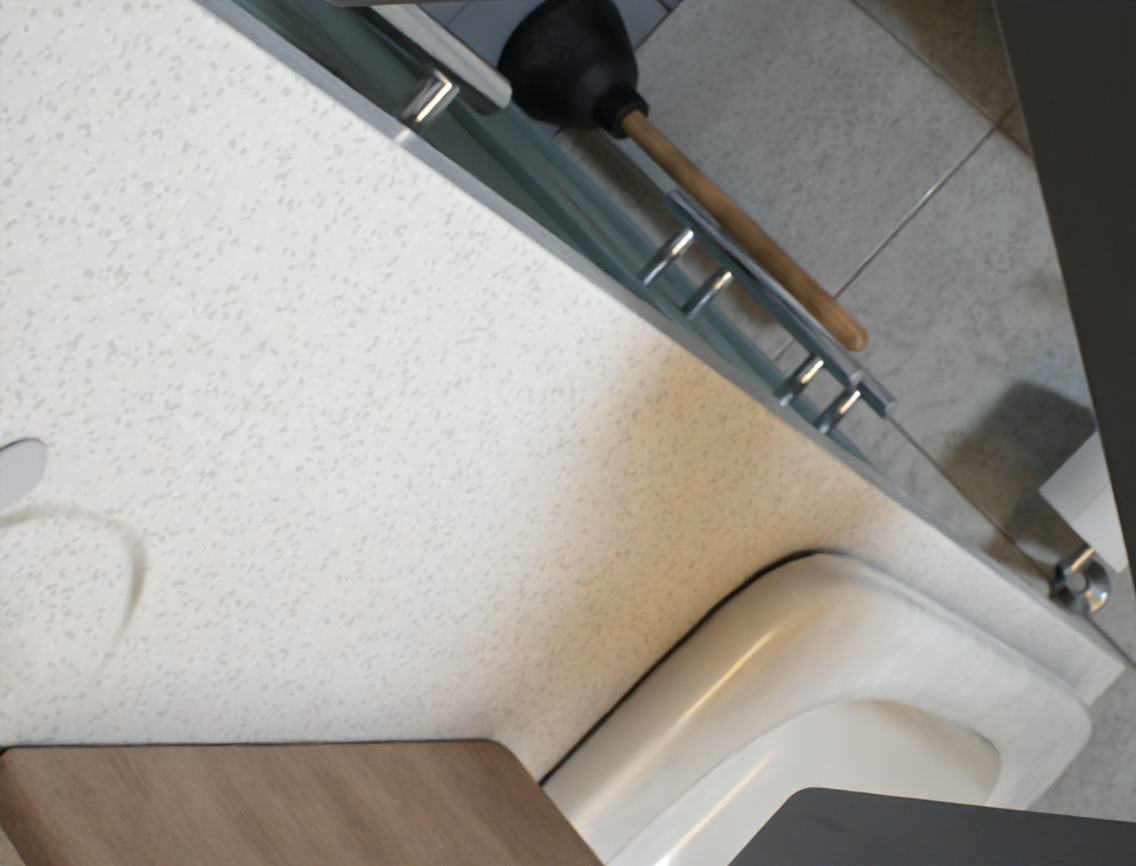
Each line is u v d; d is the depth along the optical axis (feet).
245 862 1.746
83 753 1.715
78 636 1.621
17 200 1.256
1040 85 0.250
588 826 2.403
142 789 1.731
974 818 0.533
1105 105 0.245
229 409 1.546
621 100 6.118
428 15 1.675
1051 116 0.251
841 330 5.700
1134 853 0.500
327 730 2.001
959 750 3.642
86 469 1.483
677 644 2.410
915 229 6.072
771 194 6.292
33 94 1.204
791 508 2.349
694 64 6.507
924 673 2.823
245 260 1.439
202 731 1.849
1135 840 0.504
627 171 6.516
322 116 1.386
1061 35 0.244
